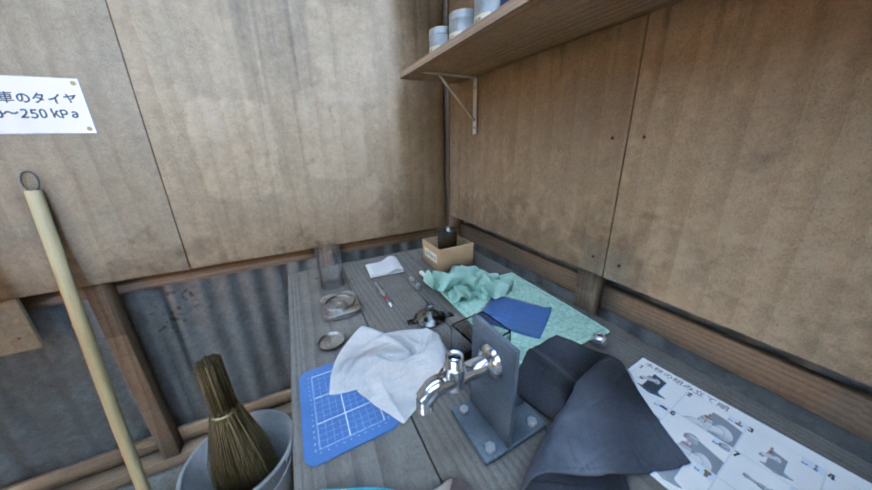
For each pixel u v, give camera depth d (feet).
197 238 2.713
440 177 3.785
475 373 1.133
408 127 3.396
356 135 3.144
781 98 1.189
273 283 3.419
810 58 1.105
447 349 1.698
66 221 2.267
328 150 3.051
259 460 2.906
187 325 3.107
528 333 1.932
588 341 1.884
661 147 1.610
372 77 3.060
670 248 1.653
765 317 1.342
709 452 1.188
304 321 2.163
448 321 2.130
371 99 3.116
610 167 1.888
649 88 1.614
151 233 2.541
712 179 1.435
